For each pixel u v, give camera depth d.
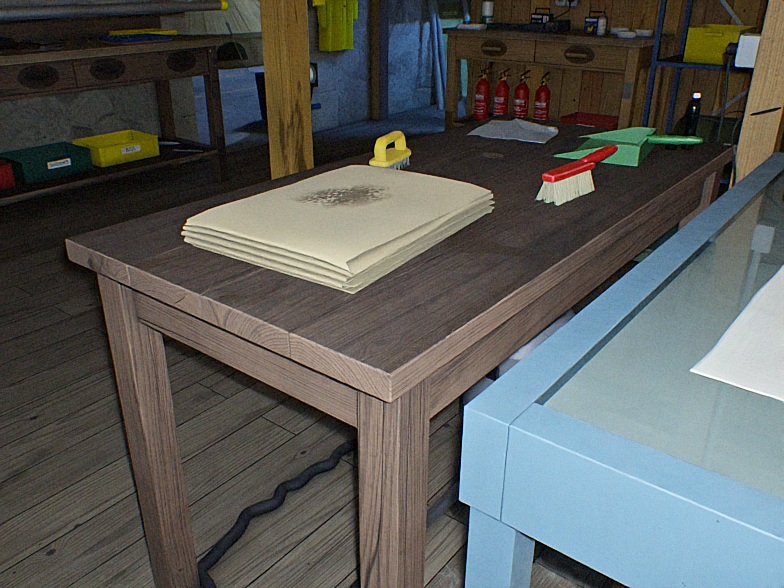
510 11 5.403
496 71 5.643
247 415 2.209
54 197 4.300
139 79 3.974
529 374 0.809
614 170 1.642
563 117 5.003
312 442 2.085
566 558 1.678
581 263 1.199
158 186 4.529
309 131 3.127
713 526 0.611
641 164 1.694
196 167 4.968
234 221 1.136
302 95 3.035
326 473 1.957
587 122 4.845
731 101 4.648
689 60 4.277
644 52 4.513
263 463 1.995
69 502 1.845
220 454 2.031
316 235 1.075
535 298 1.081
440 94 7.004
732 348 0.865
